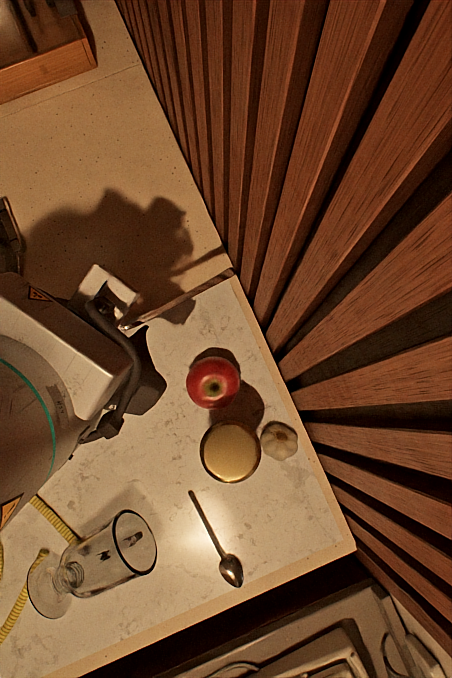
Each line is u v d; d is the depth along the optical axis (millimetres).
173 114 725
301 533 693
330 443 584
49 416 284
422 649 524
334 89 222
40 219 761
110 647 673
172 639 753
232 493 700
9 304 300
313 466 707
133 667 714
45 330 300
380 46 189
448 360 222
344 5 187
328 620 640
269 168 366
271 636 638
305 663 589
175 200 765
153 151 776
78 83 793
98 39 804
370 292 277
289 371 656
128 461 707
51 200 765
